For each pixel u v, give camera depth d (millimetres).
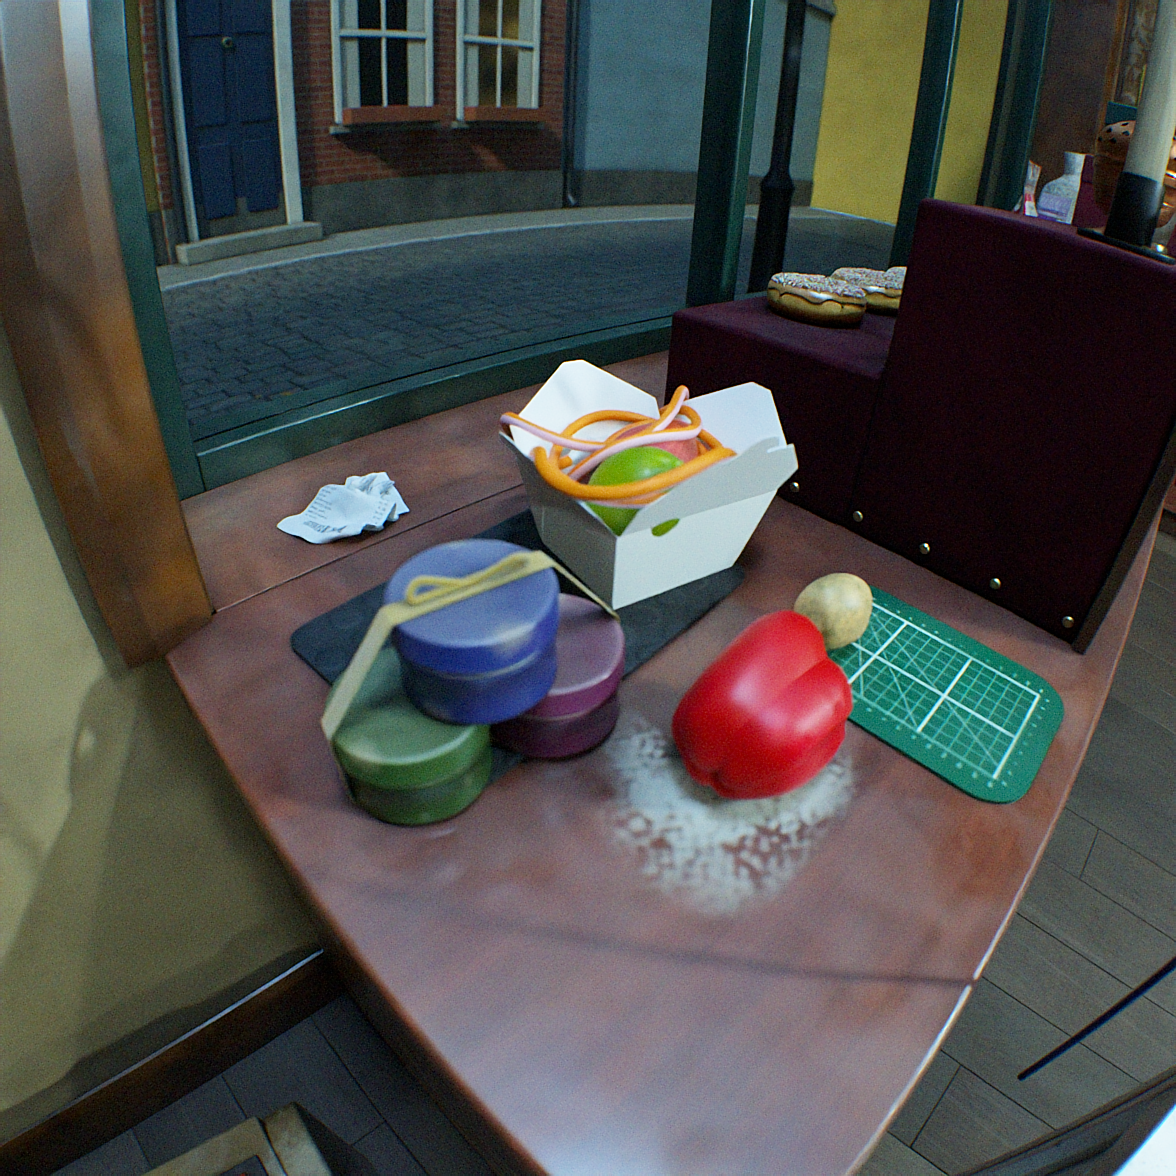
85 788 404
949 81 1127
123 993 497
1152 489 350
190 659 389
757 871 296
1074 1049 654
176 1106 587
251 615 426
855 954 261
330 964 682
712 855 302
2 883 376
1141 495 361
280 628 417
